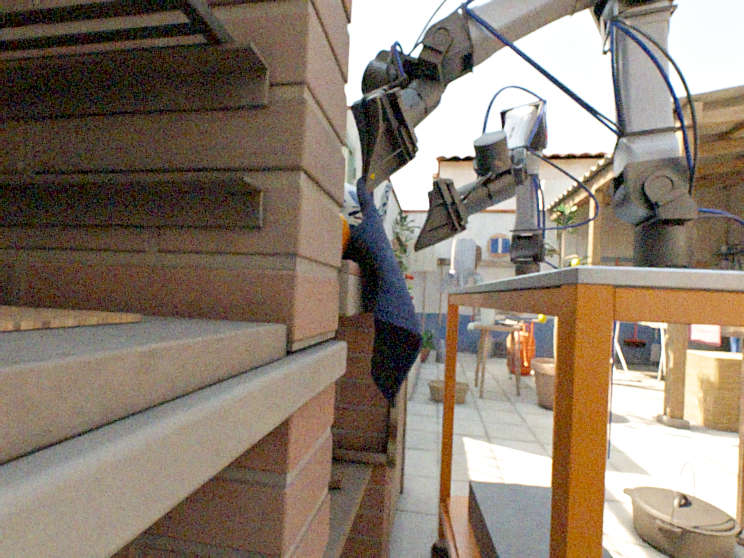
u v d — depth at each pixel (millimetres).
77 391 110
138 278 291
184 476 137
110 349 124
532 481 1699
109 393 121
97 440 110
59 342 134
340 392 883
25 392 96
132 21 299
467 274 5490
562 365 336
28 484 86
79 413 111
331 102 329
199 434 145
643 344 5335
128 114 295
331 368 326
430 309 5951
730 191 5212
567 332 329
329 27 314
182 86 282
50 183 274
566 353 329
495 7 514
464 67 569
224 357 186
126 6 228
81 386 111
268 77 271
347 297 385
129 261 297
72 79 295
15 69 284
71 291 302
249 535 272
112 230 297
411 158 526
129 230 295
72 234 304
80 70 282
